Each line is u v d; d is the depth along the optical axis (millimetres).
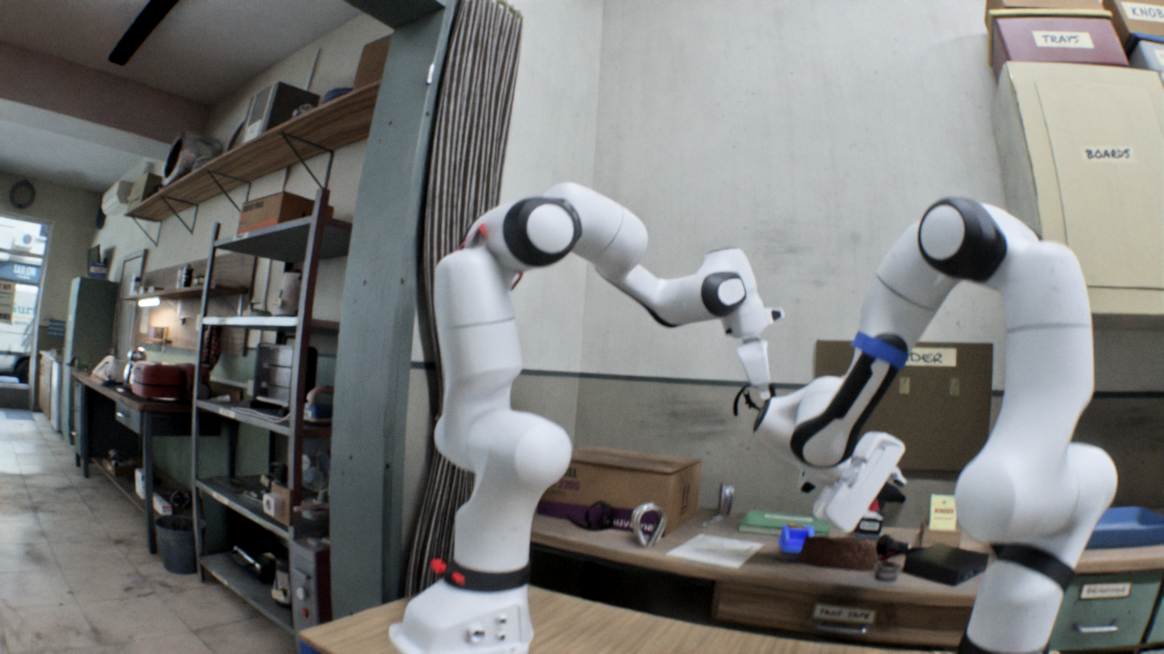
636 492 1186
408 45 1194
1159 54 637
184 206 3538
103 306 4373
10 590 1325
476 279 737
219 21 2574
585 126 1717
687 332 1542
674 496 1185
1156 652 457
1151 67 660
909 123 1258
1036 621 386
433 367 1185
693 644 760
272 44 2928
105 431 3410
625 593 1534
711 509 1419
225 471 2847
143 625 1535
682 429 1516
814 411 789
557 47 1568
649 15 1716
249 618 1864
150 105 3279
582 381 1696
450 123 1114
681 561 983
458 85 1122
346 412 1132
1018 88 864
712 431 1471
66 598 1488
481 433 753
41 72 2429
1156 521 626
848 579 844
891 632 771
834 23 1378
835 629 795
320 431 1785
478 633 700
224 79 3320
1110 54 721
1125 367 900
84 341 4195
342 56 2704
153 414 2336
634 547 1068
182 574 2112
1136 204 712
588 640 773
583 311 1721
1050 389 429
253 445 2676
